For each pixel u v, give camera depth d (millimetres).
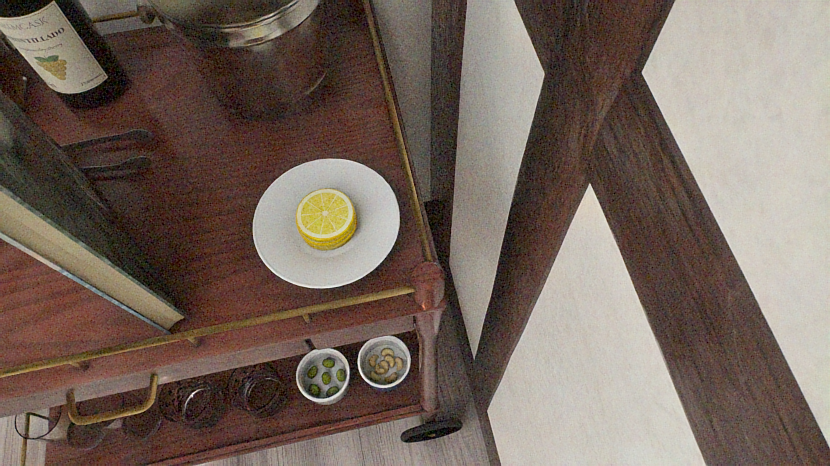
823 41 186
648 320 341
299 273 554
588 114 366
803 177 206
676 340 311
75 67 612
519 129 538
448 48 768
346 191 602
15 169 356
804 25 192
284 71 588
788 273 223
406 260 576
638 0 281
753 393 252
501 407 944
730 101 237
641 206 320
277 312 553
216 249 585
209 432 1002
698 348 290
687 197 274
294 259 565
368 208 592
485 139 683
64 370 531
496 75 581
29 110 669
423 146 1143
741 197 242
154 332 546
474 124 727
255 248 585
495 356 878
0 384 526
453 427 1137
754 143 227
